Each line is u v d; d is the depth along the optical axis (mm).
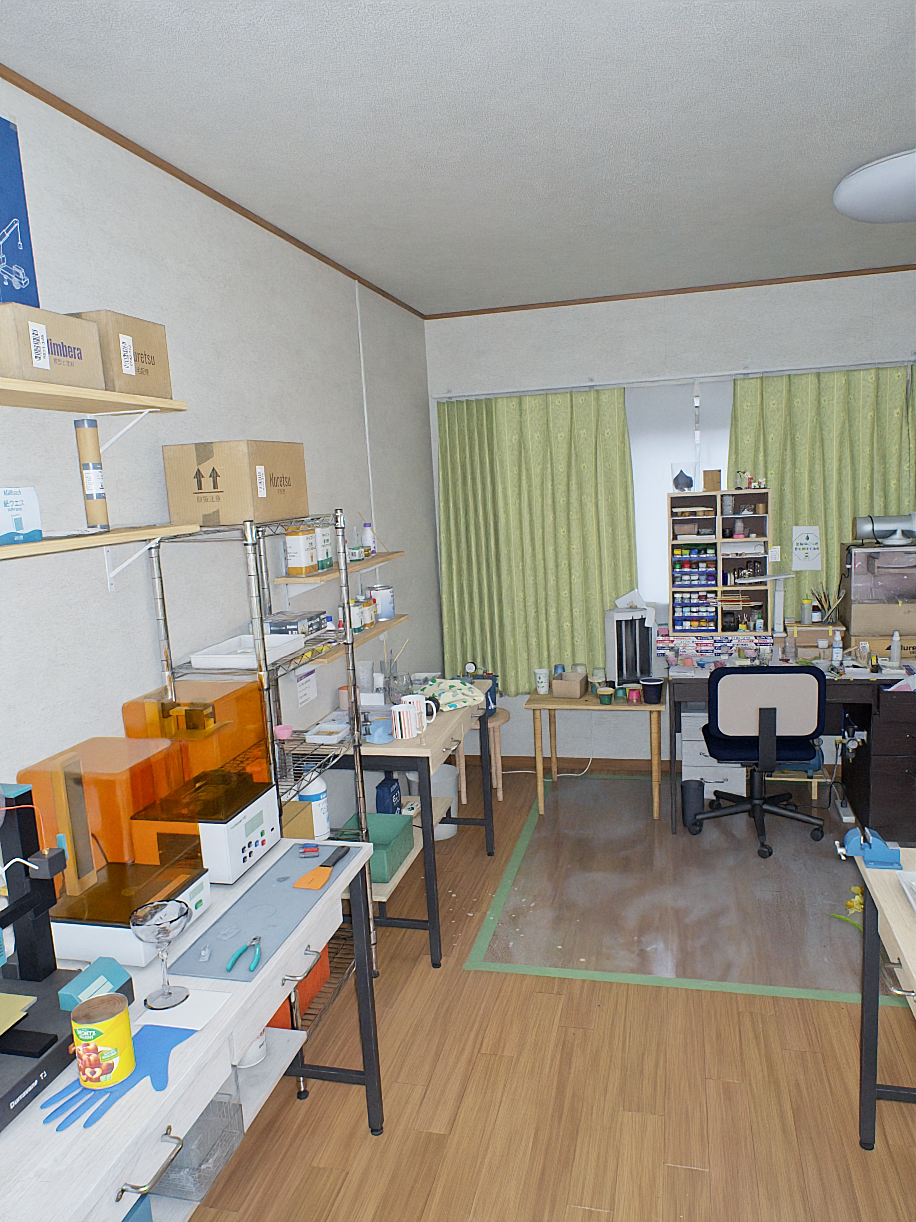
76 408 1744
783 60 1805
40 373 1484
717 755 3488
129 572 2013
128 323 1724
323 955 2450
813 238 3277
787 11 1608
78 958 1543
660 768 4278
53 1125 1154
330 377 3194
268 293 2718
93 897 1619
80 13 1486
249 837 1881
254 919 1673
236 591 2497
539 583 4430
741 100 1992
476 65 1752
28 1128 1151
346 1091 2247
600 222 2910
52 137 1784
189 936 1626
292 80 1773
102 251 1934
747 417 4050
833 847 3497
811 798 4014
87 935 1529
